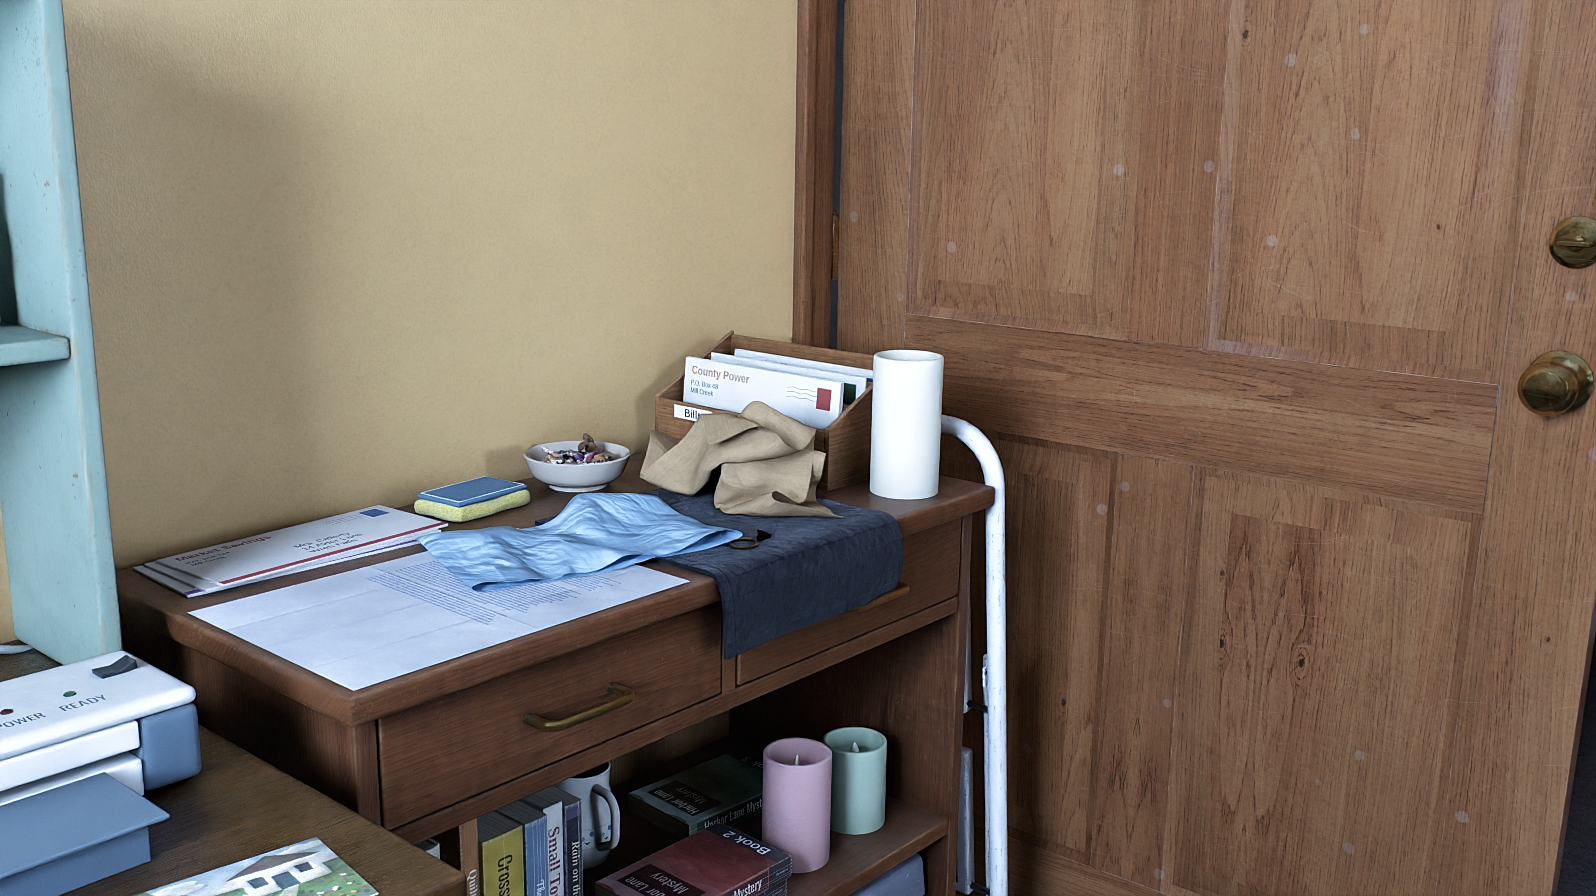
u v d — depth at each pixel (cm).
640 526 142.0
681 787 172.2
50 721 90.7
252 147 135.4
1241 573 172.3
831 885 155.7
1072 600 187.3
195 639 115.8
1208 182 166.8
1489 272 150.5
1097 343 179.0
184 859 88.0
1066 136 177.0
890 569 146.8
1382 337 158.0
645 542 136.8
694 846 153.7
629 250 173.2
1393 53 152.2
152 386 131.8
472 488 149.5
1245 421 168.8
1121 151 173.5
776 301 194.7
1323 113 157.6
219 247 134.5
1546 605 151.7
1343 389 161.1
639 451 179.8
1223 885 181.0
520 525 144.3
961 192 187.5
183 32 128.8
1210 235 167.7
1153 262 172.6
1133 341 175.9
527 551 133.4
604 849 155.6
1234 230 166.6
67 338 106.5
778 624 135.2
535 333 164.4
